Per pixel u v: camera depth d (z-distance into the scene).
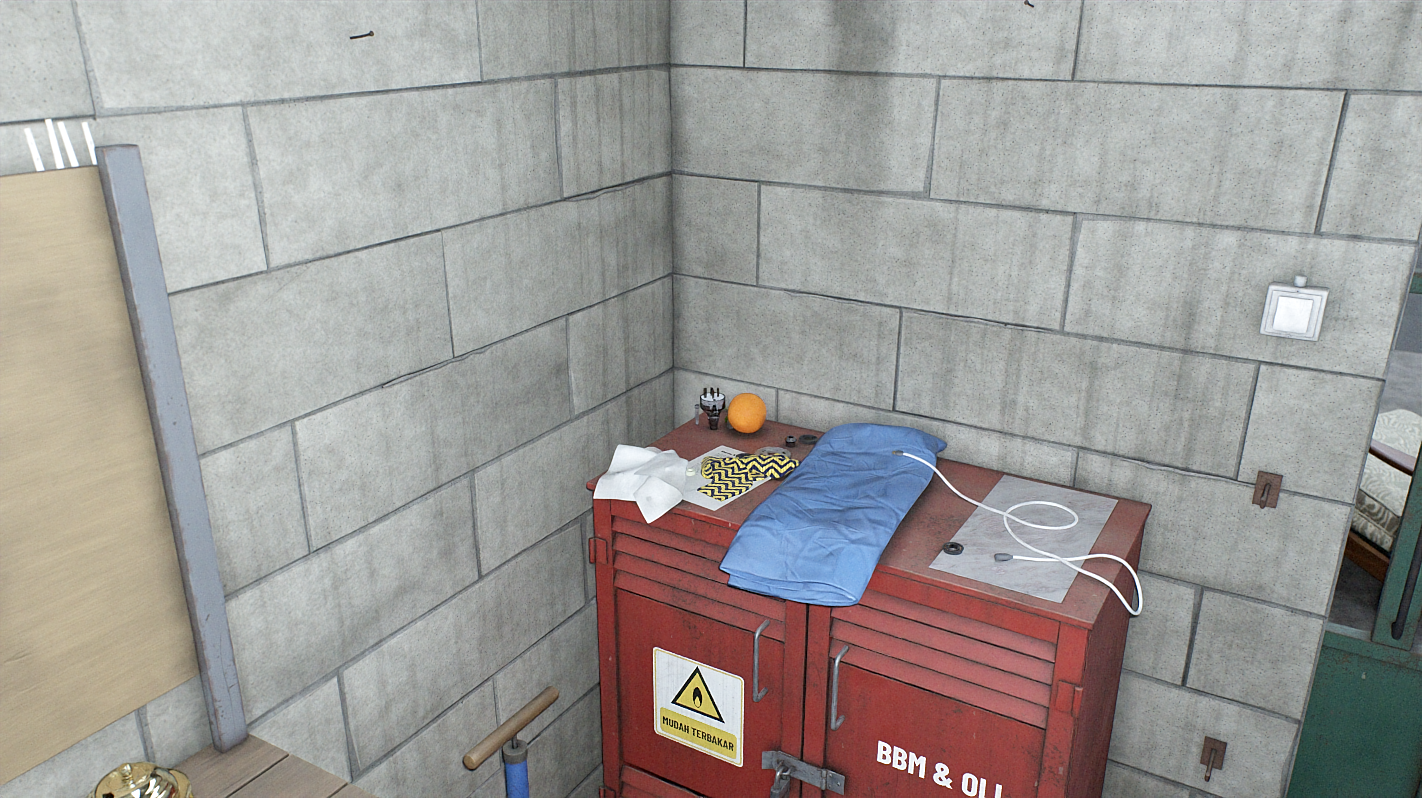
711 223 2.206
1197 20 1.654
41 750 1.266
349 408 1.589
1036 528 1.821
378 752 1.783
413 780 1.872
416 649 1.814
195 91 1.294
